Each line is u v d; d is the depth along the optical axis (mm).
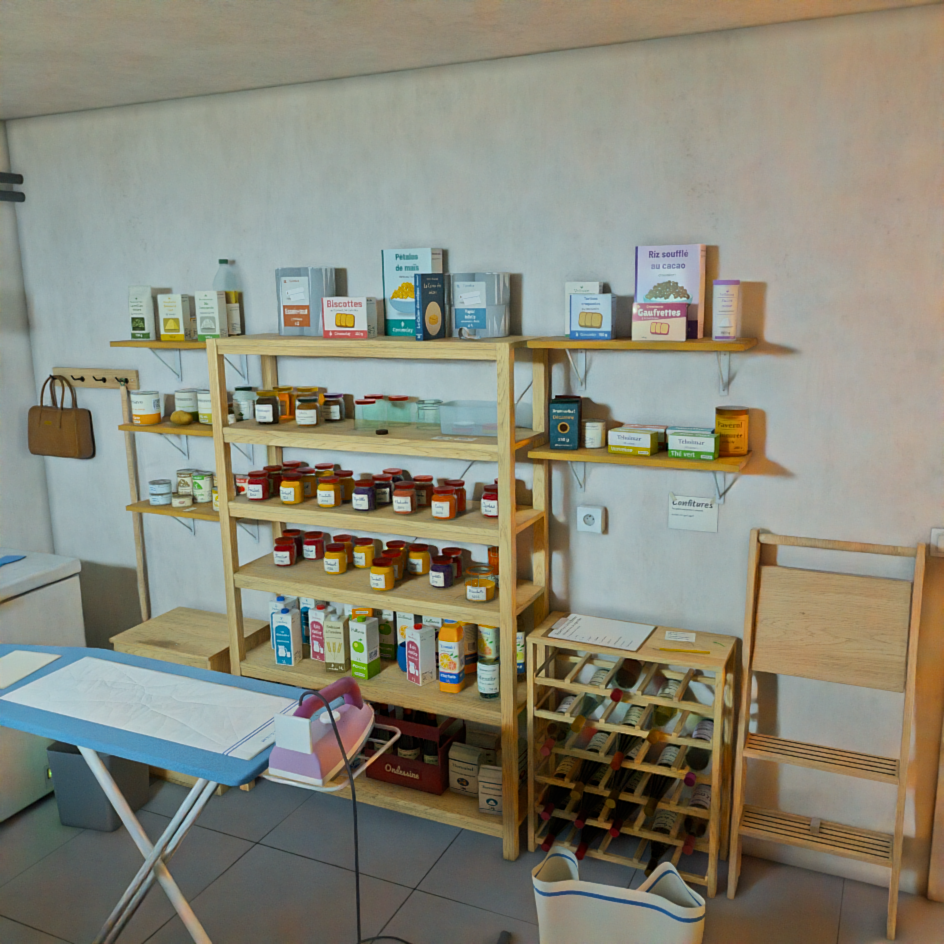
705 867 2928
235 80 3066
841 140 2481
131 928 2699
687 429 2721
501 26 2466
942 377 2488
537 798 3011
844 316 2561
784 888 2821
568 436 2776
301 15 2330
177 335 3367
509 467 2713
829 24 2440
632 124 2701
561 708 3035
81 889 2877
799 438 2673
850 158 2480
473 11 2323
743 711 2726
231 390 3508
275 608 3380
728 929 2649
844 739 2785
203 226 3417
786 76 2507
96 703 2050
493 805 3016
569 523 3027
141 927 2702
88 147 3574
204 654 3289
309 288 3094
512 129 2855
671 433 2729
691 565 2881
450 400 3125
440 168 2979
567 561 3057
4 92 3187
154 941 2644
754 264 2634
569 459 2725
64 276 3755
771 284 2625
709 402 2761
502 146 2879
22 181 3747
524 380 2998
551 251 2877
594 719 2860
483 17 2378
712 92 2593
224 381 3134
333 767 1745
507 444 2701
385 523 2938
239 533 3626
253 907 2780
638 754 2835
